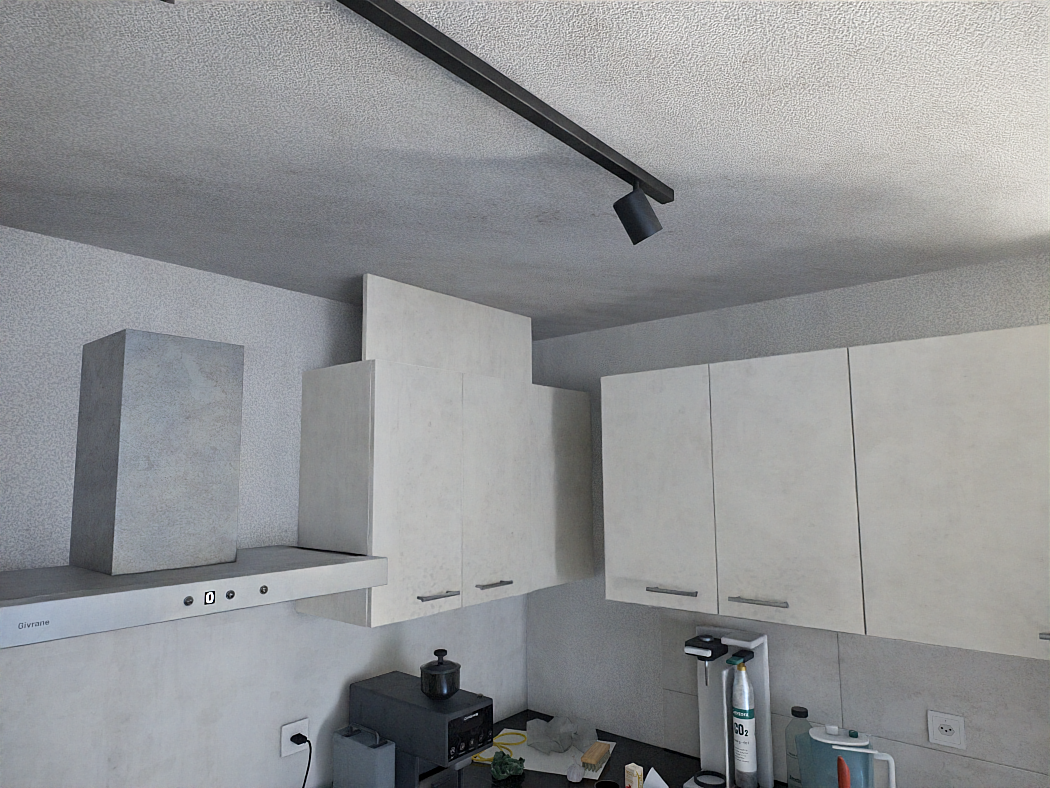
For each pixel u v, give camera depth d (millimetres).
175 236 1543
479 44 861
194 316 1776
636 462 2029
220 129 1067
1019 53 889
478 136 1096
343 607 1783
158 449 1423
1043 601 1380
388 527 1770
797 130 1085
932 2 790
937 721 1766
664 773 2086
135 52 872
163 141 1104
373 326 1831
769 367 1788
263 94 970
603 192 1319
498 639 2569
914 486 1547
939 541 1507
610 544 2066
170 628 1665
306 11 797
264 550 1768
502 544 2108
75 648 1507
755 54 886
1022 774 1651
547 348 2750
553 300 2144
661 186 1267
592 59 894
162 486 1423
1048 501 1388
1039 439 1405
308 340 2036
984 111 1032
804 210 1419
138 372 1404
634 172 1190
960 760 1735
